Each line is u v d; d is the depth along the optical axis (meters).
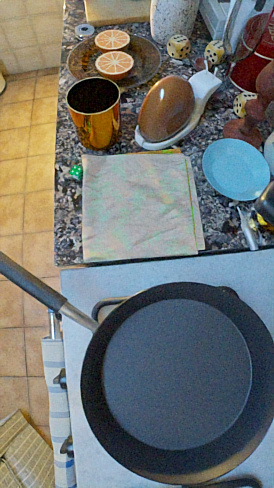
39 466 0.857
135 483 0.295
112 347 0.303
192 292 0.301
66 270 0.375
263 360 0.278
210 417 0.279
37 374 1.138
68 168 0.411
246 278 0.370
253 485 0.278
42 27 1.356
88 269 0.375
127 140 0.425
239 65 0.420
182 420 0.279
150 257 0.368
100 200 0.390
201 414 0.280
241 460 0.231
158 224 0.380
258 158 0.399
